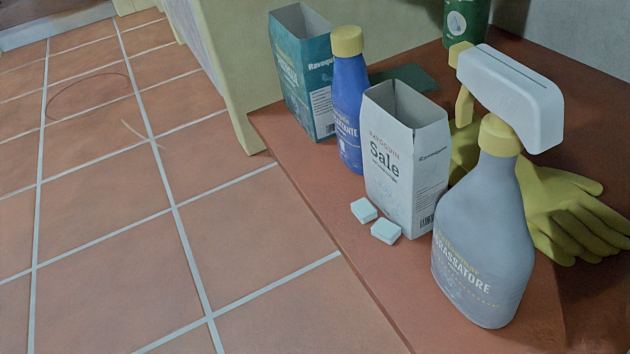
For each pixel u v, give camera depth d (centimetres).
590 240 45.4
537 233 47.9
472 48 29.2
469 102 32.3
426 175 43.9
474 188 33.1
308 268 62.2
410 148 41.1
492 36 85.0
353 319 55.0
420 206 46.9
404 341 43.0
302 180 61.5
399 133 41.7
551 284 43.8
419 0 79.9
